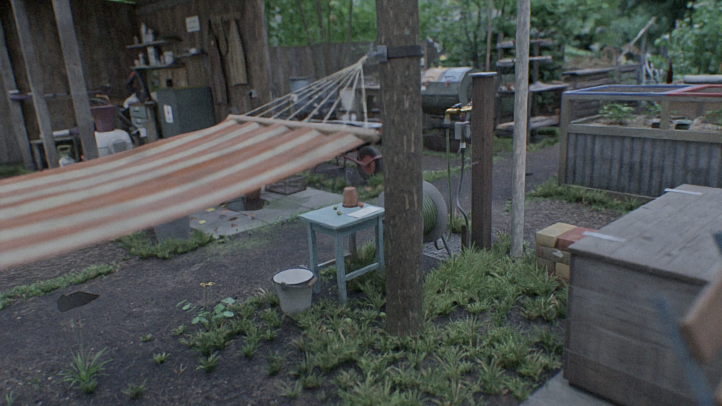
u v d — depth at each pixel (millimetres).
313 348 2341
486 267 2859
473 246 3282
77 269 3503
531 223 3894
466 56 10204
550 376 2076
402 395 1956
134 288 3148
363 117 7912
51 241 1077
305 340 2449
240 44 5641
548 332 2301
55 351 2486
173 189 1415
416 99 2080
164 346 2470
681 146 3817
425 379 2089
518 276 2769
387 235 2262
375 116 9180
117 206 1324
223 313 2539
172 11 6836
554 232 2843
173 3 6727
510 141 7382
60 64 7241
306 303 2680
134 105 6934
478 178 3133
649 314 1684
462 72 6407
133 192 1385
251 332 2460
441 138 6857
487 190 3150
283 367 2241
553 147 6754
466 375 2109
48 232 1118
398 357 2223
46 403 2094
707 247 1751
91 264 3584
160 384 2173
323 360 2209
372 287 2961
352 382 2073
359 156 5452
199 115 6445
